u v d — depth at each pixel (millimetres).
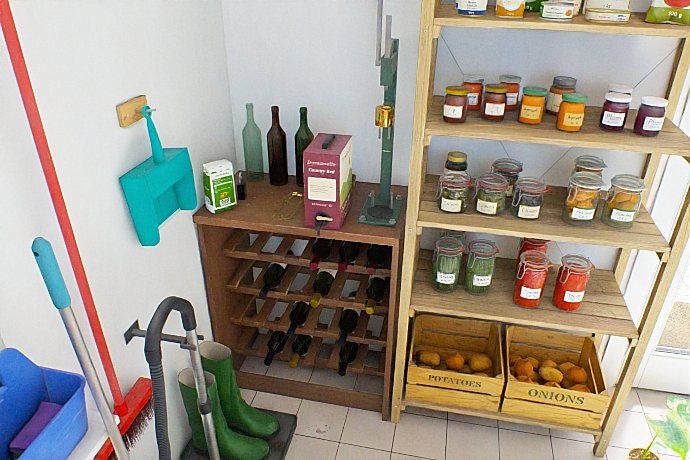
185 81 1650
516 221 1633
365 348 2252
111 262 1376
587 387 2076
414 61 1788
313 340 2295
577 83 1710
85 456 928
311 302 1930
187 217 1766
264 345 2263
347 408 2150
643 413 2130
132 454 1577
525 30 1667
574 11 1416
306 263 1963
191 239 1812
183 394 1751
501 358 1989
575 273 1687
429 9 1328
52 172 1043
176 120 1623
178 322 1783
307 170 1613
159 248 1609
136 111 1375
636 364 1711
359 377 2305
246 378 2203
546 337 2147
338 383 2273
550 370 2013
